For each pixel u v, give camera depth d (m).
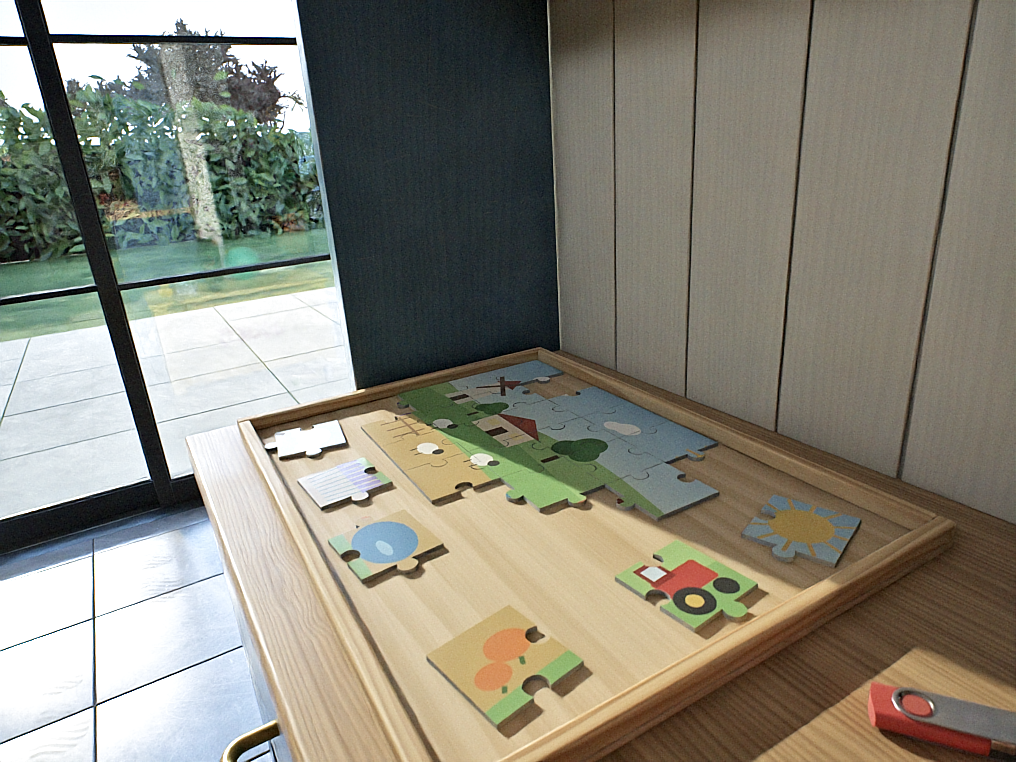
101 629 1.625
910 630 0.303
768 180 0.458
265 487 0.467
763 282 0.481
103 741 1.308
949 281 0.373
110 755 1.276
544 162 0.659
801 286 0.455
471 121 0.607
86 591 1.775
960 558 0.349
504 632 0.309
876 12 0.373
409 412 0.580
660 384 0.604
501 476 0.453
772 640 0.290
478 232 0.641
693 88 0.495
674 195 0.536
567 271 0.688
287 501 0.421
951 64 0.348
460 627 0.319
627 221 0.591
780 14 0.422
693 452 0.468
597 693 0.276
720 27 0.462
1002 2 0.323
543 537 0.386
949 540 0.354
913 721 0.248
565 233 0.675
